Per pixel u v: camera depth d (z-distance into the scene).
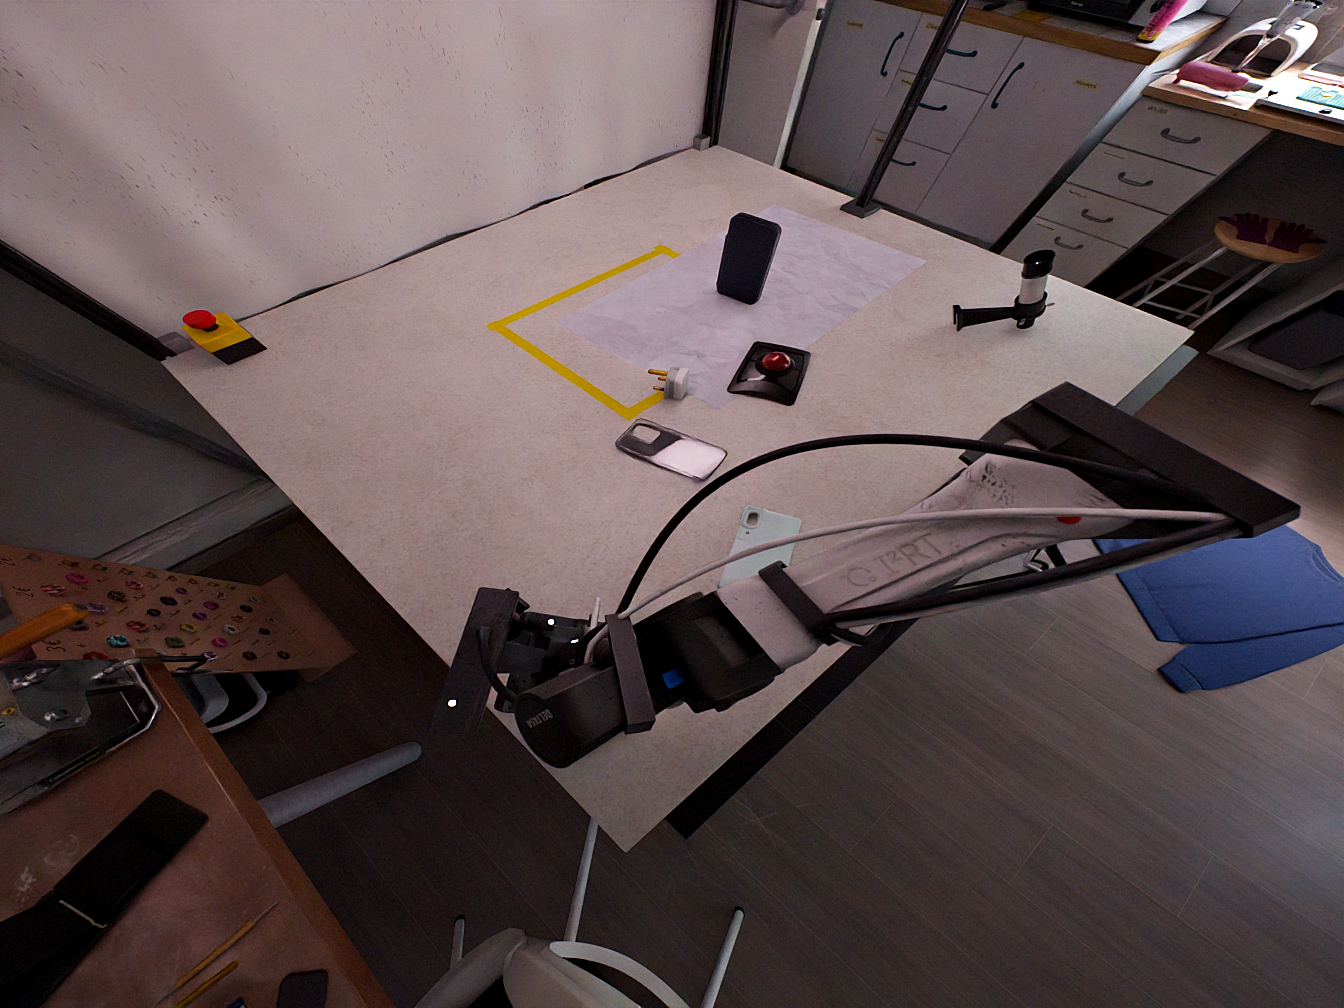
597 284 0.836
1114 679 1.251
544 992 0.433
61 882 0.476
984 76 1.680
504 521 0.601
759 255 0.710
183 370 0.731
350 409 0.693
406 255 1.019
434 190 0.826
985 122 1.773
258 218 0.699
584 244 0.895
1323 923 1.007
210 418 1.069
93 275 0.635
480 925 1.002
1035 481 0.204
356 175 0.730
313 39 0.590
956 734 1.185
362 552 0.580
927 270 0.858
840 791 1.124
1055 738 1.181
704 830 1.085
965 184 1.963
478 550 0.581
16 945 0.423
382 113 0.695
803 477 0.635
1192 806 1.111
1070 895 1.029
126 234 0.626
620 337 0.769
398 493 0.622
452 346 0.758
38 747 0.475
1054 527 0.200
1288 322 1.699
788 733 0.484
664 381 0.722
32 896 0.481
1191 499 0.176
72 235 0.596
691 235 0.911
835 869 1.050
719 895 1.028
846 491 0.625
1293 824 1.094
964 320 0.764
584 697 0.249
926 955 0.980
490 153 0.820
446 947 0.985
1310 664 1.272
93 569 0.916
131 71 0.524
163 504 1.210
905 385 0.719
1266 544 1.434
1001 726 1.195
